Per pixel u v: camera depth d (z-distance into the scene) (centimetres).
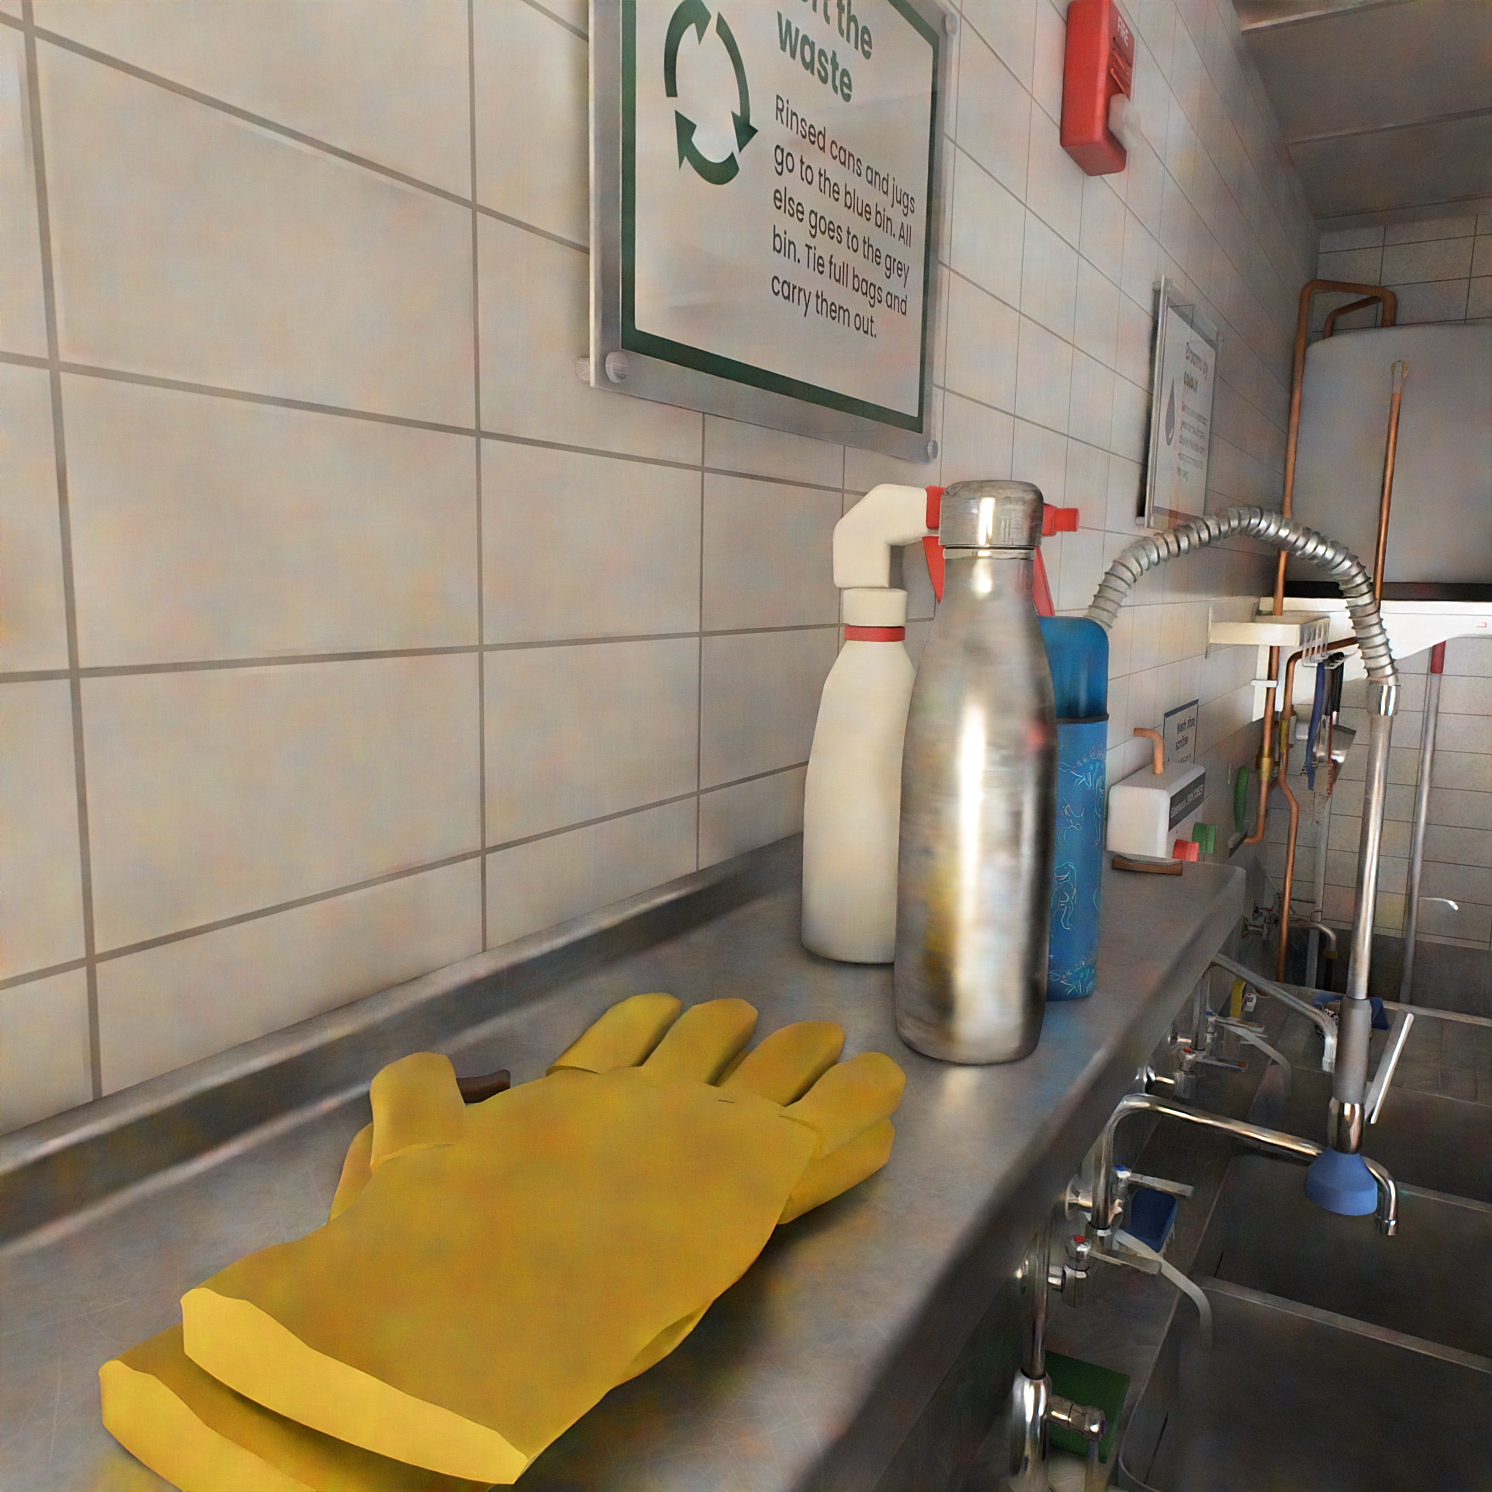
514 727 61.5
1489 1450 151.4
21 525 39.8
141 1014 45.0
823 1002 63.2
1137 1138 200.5
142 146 42.3
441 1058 46.6
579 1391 29.3
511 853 62.2
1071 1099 52.4
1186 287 190.4
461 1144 39.2
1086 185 139.3
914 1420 37.3
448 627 56.9
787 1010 61.9
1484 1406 151.1
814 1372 34.1
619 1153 39.8
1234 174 215.7
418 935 56.9
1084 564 153.4
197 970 46.8
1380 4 198.6
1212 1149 205.7
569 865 66.5
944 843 54.2
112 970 43.8
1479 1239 189.3
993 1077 54.2
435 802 57.1
